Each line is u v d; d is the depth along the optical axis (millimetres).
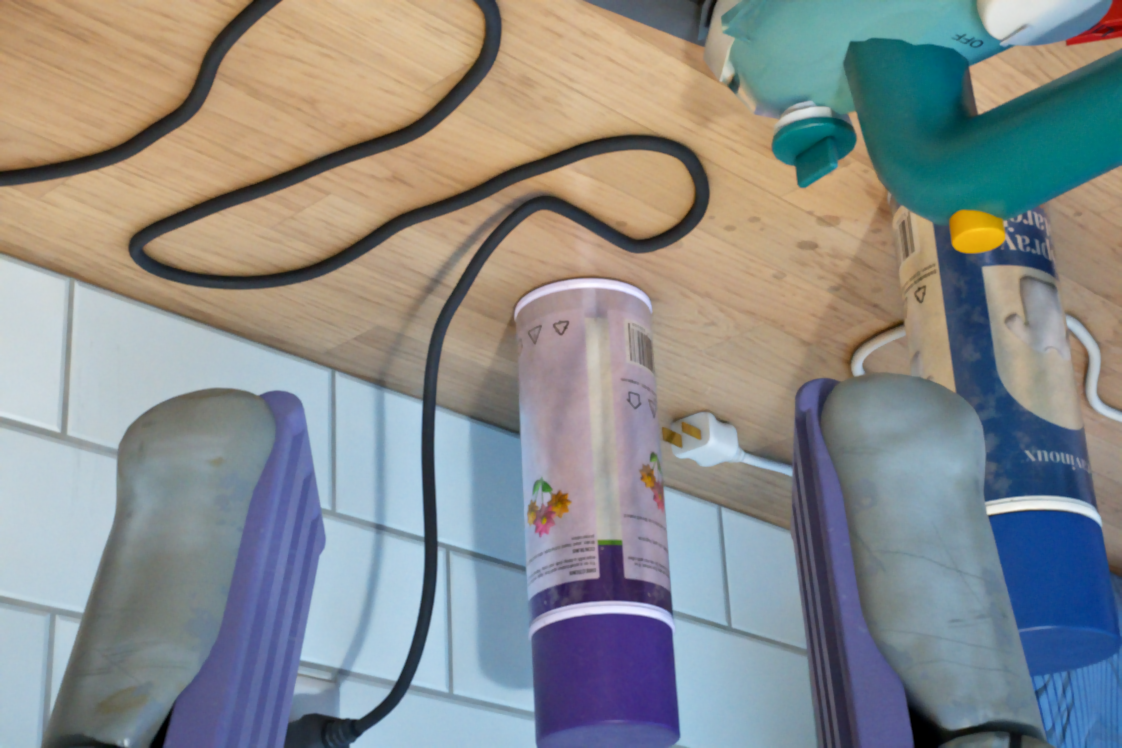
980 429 149
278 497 148
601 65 804
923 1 640
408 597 1032
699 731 1167
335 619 992
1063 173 602
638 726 887
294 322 995
